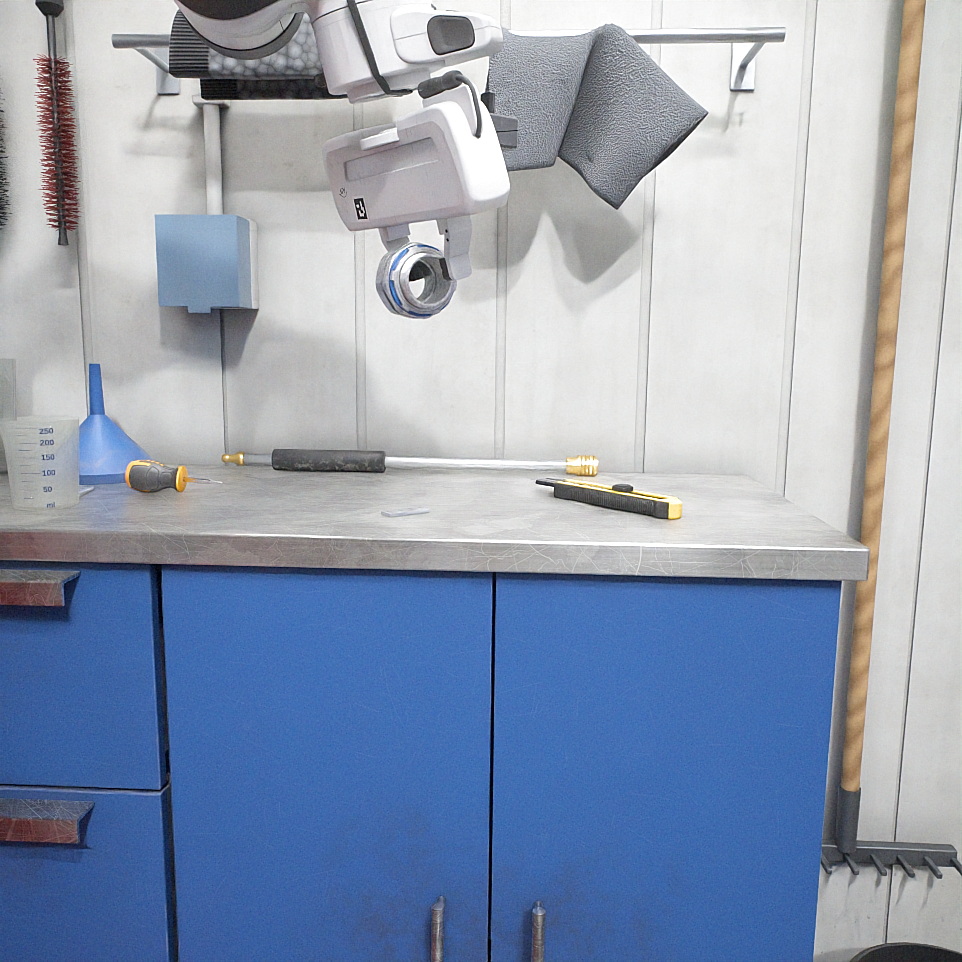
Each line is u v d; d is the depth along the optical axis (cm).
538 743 82.1
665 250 115.3
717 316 116.2
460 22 59.7
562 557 77.6
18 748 85.3
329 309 119.0
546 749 82.1
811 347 116.1
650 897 83.8
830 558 76.2
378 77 61.0
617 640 80.1
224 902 86.6
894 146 107.9
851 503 119.0
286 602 81.4
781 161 112.7
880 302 111.1
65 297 120.9
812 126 111.8
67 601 82.6
